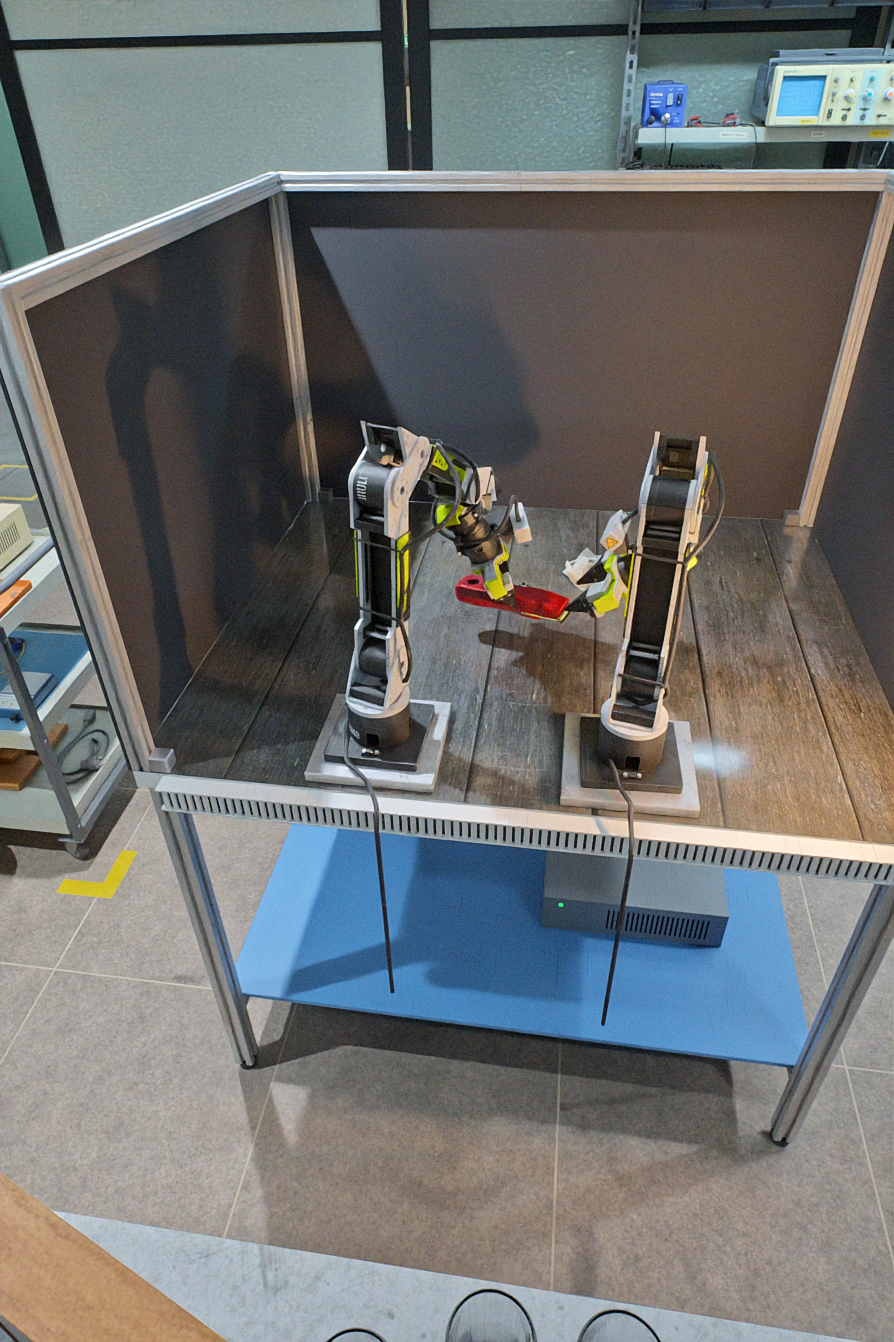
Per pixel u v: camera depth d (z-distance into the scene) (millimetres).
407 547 1108
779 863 1145
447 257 1677
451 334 1764
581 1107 1725
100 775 2298
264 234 1633
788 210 1542
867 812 1177
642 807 1175
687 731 1294
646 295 1663
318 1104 1740
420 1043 1843
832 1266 1494
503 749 1296
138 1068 1809
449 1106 1732
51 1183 1628
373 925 1817
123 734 1229
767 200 1538
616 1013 1642
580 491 1927
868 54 2113
